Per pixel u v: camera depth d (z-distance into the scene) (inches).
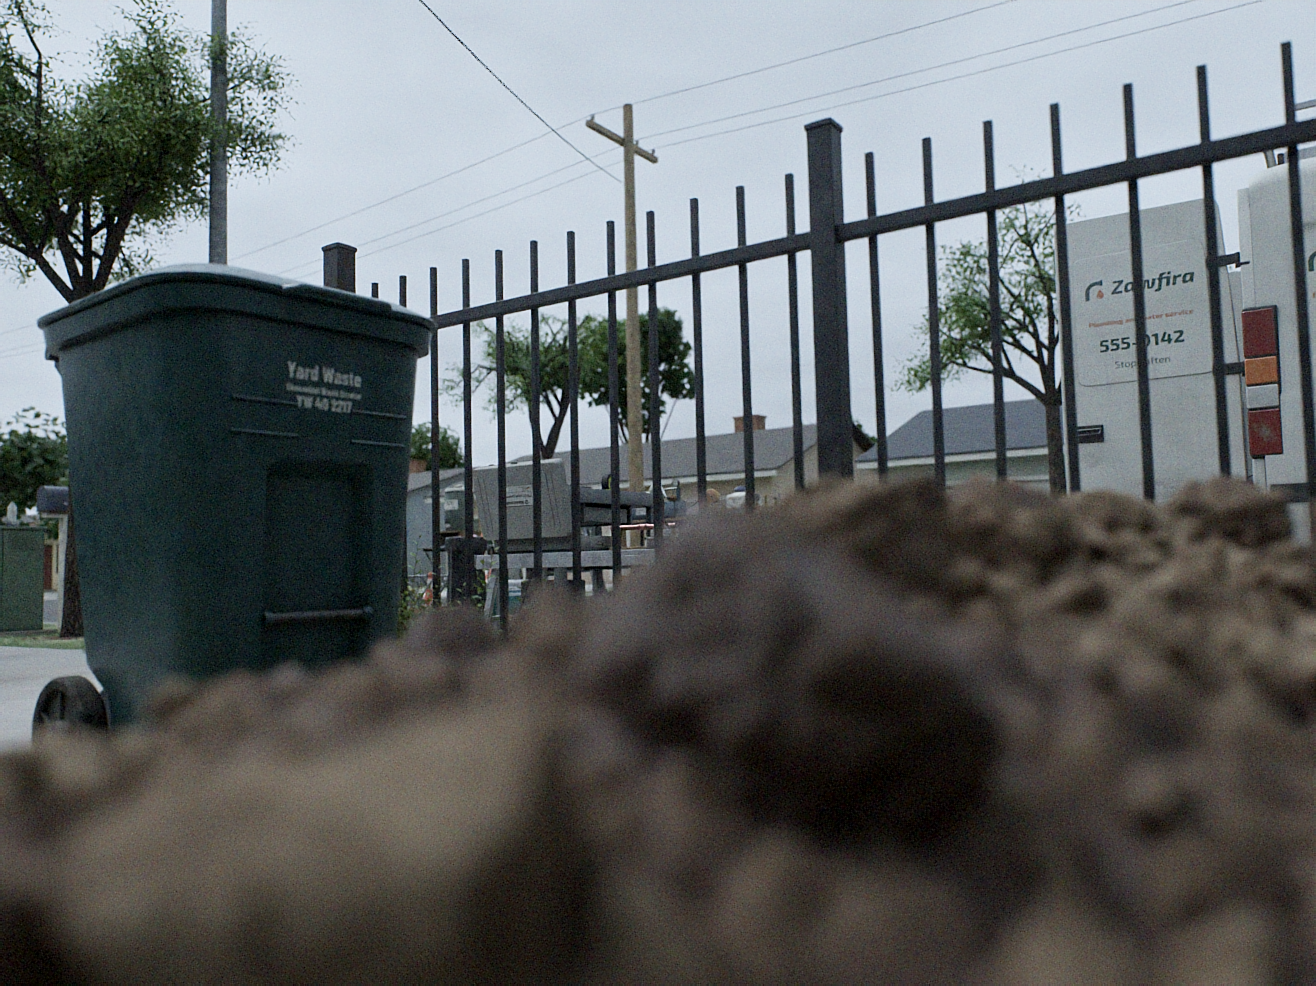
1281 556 27.79
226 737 16.76
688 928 10.51
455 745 9.76
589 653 15.65
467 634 26.92
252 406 73.46
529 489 174.23
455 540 347.08
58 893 9.02
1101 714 15.57
